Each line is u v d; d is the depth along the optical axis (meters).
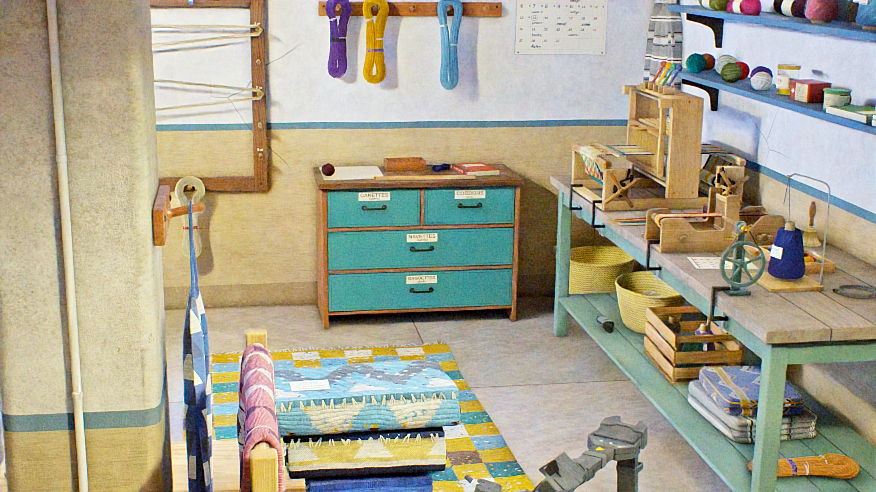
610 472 4.212
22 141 2.085
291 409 2.387
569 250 5.576
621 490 2.494
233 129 5.864
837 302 3.596
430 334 5.691
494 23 5.948
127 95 2.096
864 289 3.723
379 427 2.415
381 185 5.589
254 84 5.789
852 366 4.192
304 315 5.961
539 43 6.006
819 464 3.748
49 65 2.061
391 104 5.963
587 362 5.332
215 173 5.901
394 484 2.445
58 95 2.061
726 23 5.181
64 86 2.074
